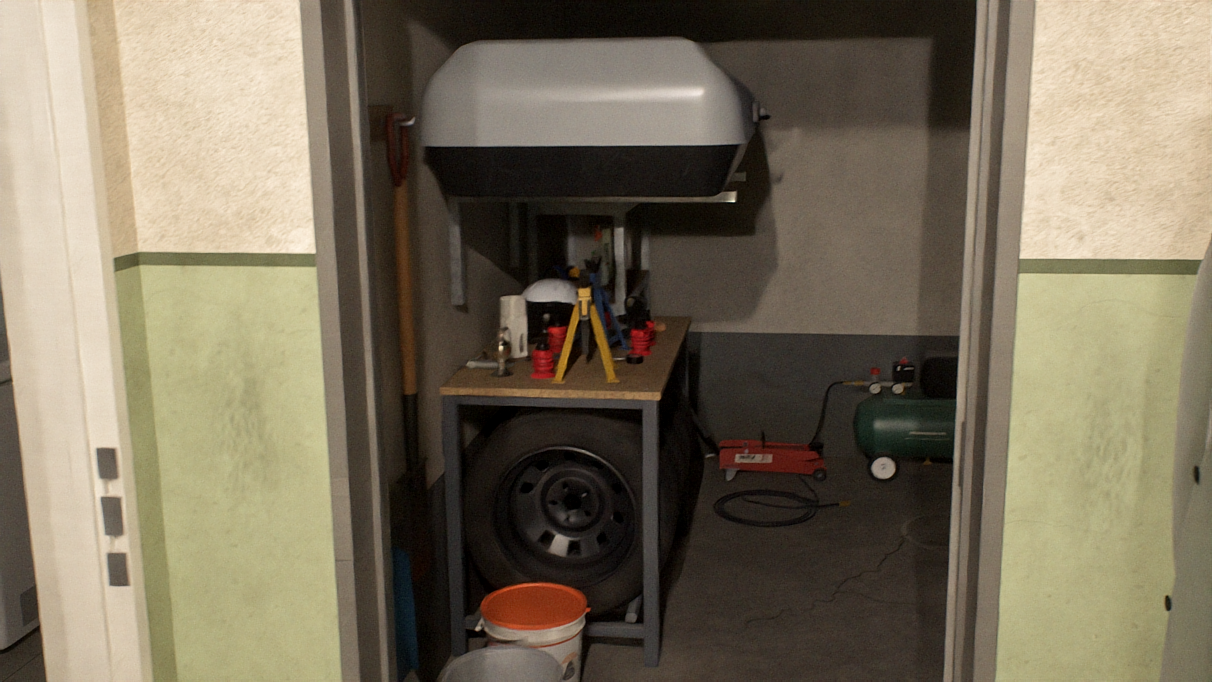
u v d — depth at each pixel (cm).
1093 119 153.1
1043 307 158.7
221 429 179.7
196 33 167.7
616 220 433.1
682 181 282.7
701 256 520.8
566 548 360.5
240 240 173.1
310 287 173.0
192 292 175.8
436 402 328.8
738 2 496.8
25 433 173.3
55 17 159.7
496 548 348.6
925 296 510.6
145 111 171.1
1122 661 167.1
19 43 161.2
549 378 337.9
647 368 348.6
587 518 357.5
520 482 357.0
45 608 178.8
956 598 178.4
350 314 177.0
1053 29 151.6
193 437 180.6
